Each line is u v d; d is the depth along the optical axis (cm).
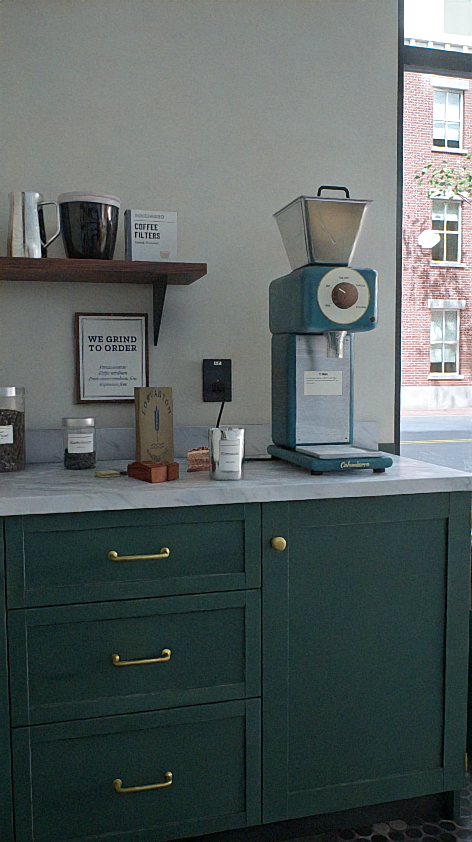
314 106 209.6
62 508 143.8
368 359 219.7
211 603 155.5
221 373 206.8
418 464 187.6
